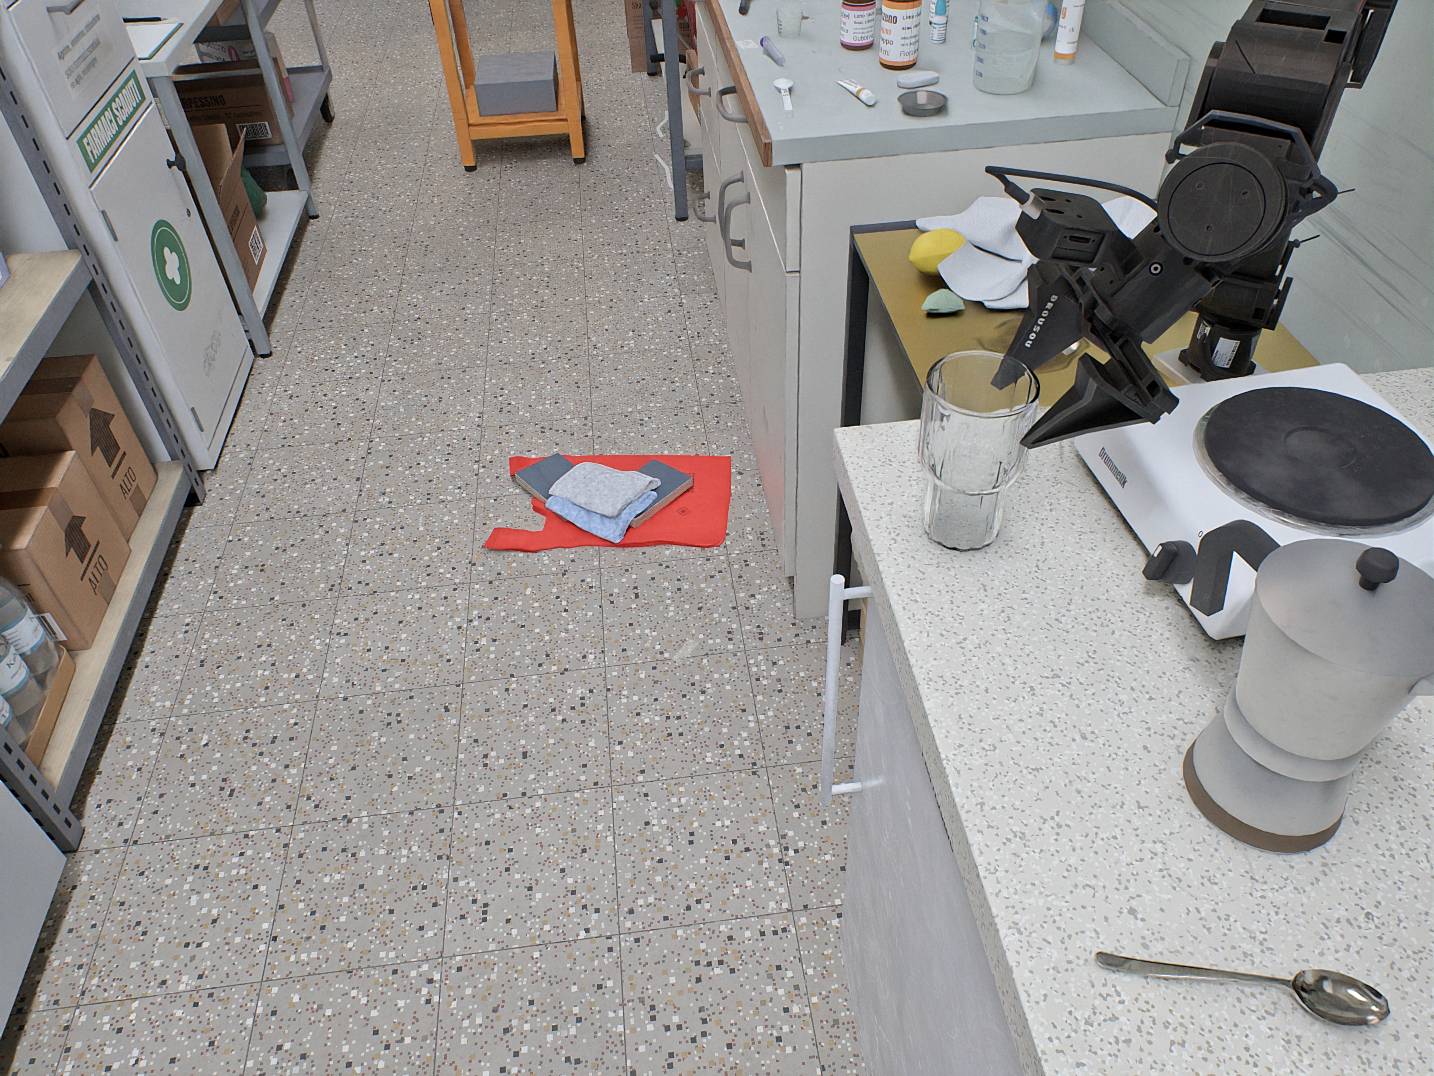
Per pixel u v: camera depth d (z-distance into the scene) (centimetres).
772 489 192.4
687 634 195.0
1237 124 62.7
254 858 164.2
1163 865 60.5
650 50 396.1
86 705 174.7
